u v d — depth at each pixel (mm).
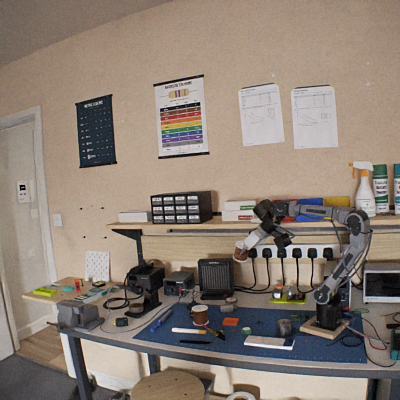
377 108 1395
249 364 962
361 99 1420
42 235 3277
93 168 2038
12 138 2991
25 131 3143
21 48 2089
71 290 1894
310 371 888
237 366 978
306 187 1552
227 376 1789
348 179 1473
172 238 1809
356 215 972
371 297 1238
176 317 1338
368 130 1420
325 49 1461
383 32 1347
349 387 1520
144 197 1905
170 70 1782
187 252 1780
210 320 1286
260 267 1670
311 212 1095
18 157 3057
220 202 1728
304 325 1116
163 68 1798
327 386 1566
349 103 1443
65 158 2128
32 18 1702
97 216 2054
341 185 1488
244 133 1650
